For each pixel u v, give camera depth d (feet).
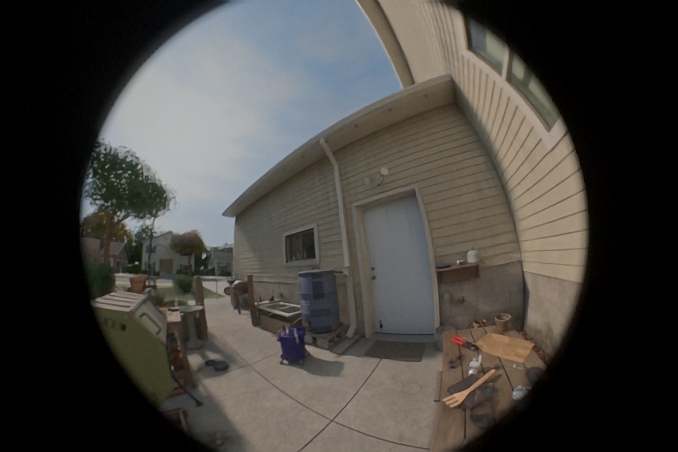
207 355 4.245
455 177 5.293
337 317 6.617
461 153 5.152
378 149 7.640
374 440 1.367
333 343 6.173
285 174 11.406
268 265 12.092
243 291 12.017
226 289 19.992
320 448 1.261
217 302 14.490
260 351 5.435
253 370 3.957
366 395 2.825
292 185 11.531
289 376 3.852
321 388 3.280
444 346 2.270
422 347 4.633
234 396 2.472
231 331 7.265
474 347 1.772
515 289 3.361
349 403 2.594
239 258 15.941
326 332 6.096
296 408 2.427
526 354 0.925
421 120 6.304
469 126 4.843
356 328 7.042
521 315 2.955
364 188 7.868
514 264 3.553
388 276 7.086
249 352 5.218
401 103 5.868
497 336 1.769
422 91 5.064
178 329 2.727
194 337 4.749
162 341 1.152
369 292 7.238
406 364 3.888
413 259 6.517
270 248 12.148
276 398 2.734
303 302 6.529
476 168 4.749
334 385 3.401
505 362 1.080
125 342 0.653
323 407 2.495
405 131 6.796
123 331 0.692
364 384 3.310
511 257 3.663
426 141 6.116
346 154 8.853
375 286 7.387
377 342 5.889
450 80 4.130
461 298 4.494
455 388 1.099
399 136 6.975
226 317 9.737
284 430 1.671
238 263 16.055
